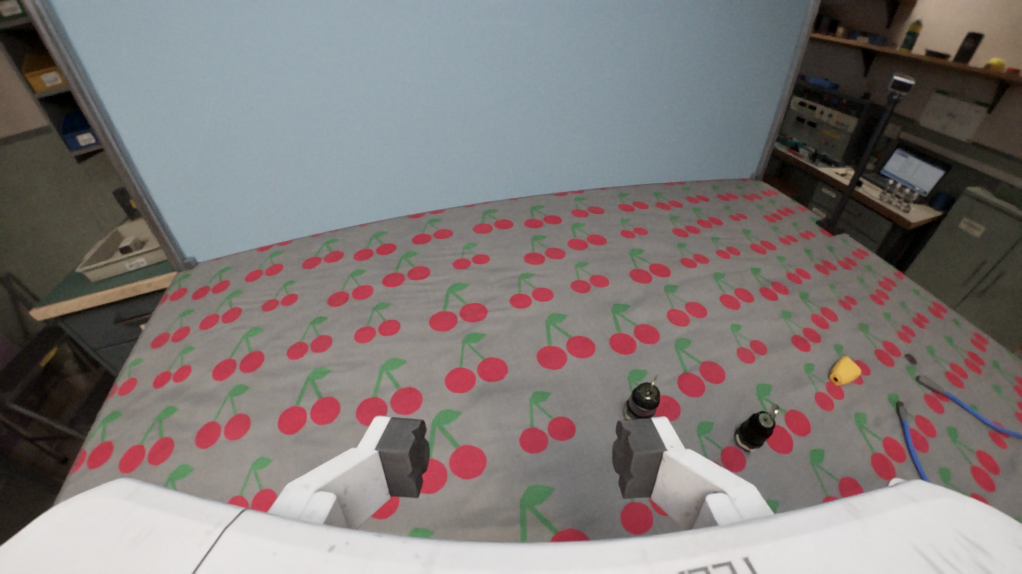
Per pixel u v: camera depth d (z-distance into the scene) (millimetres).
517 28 504
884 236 1269
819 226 727
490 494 293
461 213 668
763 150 870
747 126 797
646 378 394
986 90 1030
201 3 320
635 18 544
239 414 328
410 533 261
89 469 248
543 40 530
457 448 326
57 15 250
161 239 474
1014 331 922
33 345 829
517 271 536
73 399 1155
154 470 264
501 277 524
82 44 281
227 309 453
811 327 459
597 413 359
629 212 695
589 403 369
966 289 1083
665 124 720
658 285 522
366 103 504
